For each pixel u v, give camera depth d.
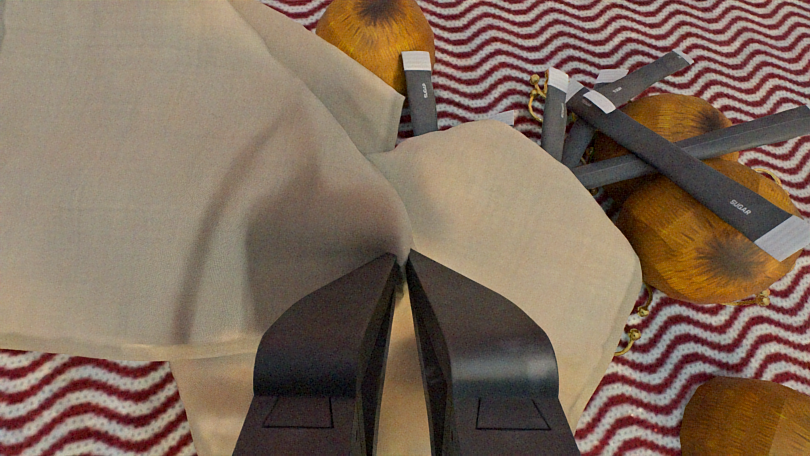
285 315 0.082
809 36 0.227
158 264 0.130
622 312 0.139
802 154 0.200
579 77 0.198
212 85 0.157
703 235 0.129
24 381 0.131
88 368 0.135
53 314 0.134
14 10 0.163
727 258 0.127
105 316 0.128
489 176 0.145
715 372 0.161
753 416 0.134
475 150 0.145
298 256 0.141
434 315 0.084
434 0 0.202
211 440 0.119
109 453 0.128
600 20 0.212
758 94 0.209
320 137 0.145
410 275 0.129
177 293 0.129
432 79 0.187
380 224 0.132
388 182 0.146
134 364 0.137
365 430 0.098
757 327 0.169
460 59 0.193
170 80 0.157
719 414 0.141
